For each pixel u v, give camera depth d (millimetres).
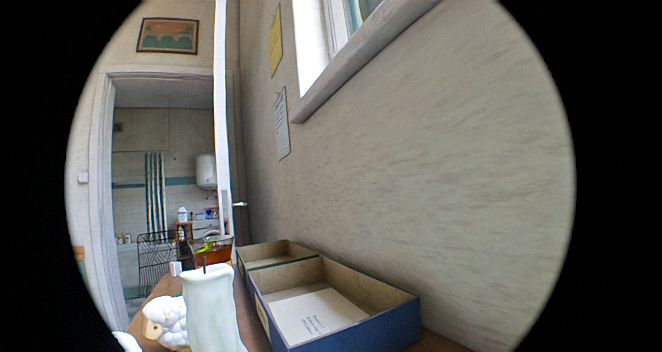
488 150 184
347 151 390
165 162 3730
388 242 309
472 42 184
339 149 414
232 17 1682
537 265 149
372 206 337
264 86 941
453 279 220
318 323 276
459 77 201
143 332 199
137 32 1357
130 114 3524
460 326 211
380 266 327
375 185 328
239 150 1624
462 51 195
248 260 624
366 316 281
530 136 152
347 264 412
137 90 3051
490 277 185
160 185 3150
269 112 882
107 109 1305
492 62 171
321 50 612
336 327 263
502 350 166
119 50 1298
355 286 342
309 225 570
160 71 1411
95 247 1155
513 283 166
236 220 1553
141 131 3591
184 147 3889
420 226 258
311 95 441
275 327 202
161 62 1432
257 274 386
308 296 362
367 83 329
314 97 440
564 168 130
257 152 1164
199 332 167
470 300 202
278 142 772
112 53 1273
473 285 200
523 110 154
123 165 3425
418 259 263
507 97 164
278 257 652
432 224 243
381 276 326
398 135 281
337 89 415
